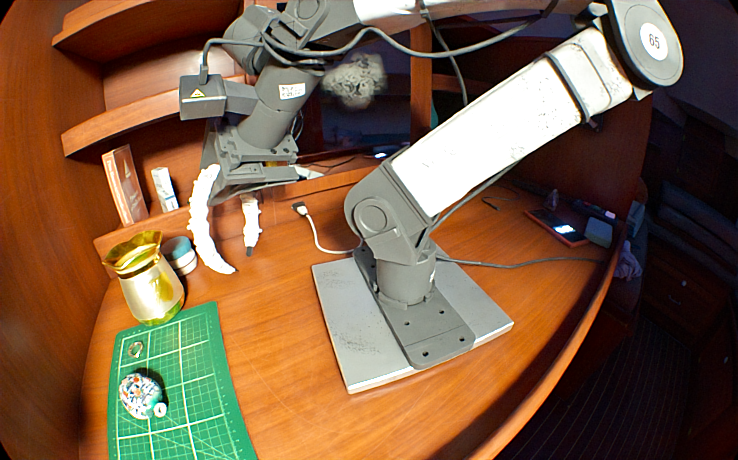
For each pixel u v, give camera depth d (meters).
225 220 0.433
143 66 0.366
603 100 0.111
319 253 0.405
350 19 0.147
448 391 0.203
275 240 0.441
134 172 0.382
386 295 0.268
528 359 0.220
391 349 0.230
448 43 0.779
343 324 0.259
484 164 0.175
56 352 0.114
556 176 0.650
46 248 0.145
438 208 0.198
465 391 0.200
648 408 0.520
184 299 0.302
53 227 0.168
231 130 0.244
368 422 0.181
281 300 0.312
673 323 0.783
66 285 0.179
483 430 0.164
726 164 0.505
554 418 0.699
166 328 0.248
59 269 0.170
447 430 0.169
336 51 0.169
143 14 0.199
